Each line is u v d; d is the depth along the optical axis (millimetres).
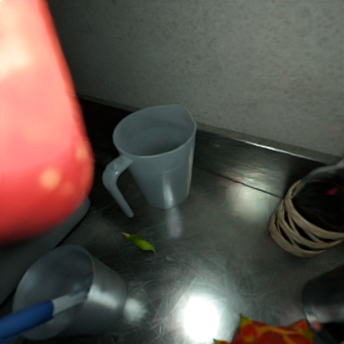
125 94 405
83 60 405
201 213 314
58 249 194
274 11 188
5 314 251
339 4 162
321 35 181
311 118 236
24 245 253
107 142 444
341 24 170
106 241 302
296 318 210
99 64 386
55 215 55
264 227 284
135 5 261
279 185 298
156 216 321
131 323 227
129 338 217
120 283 237
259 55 221
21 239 55
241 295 231
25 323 134
